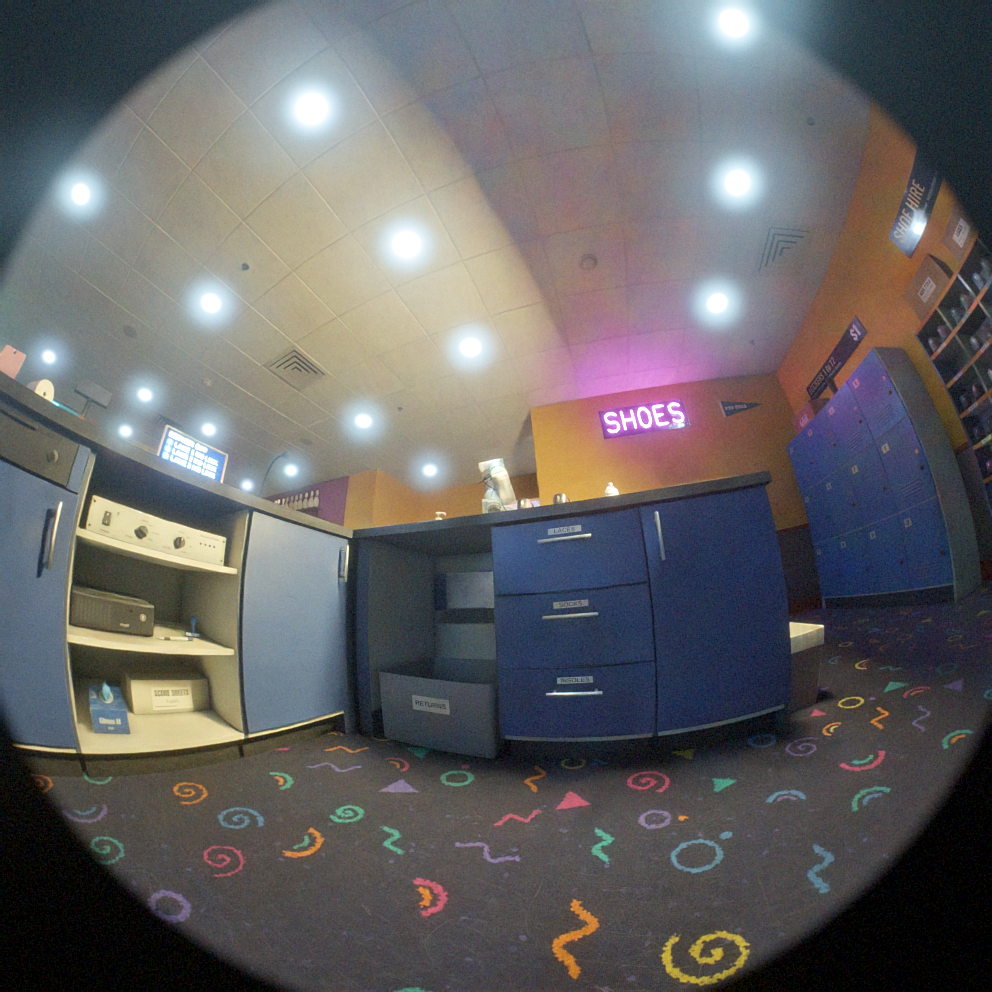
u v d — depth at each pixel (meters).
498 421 4.186
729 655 0.709
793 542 2.385
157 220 0.840
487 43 0.488
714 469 2.934
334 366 2.908
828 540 1.891
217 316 1.917
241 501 0.780
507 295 2.302
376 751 0.861
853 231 0.861
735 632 0.725
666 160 1.091
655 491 0.928
